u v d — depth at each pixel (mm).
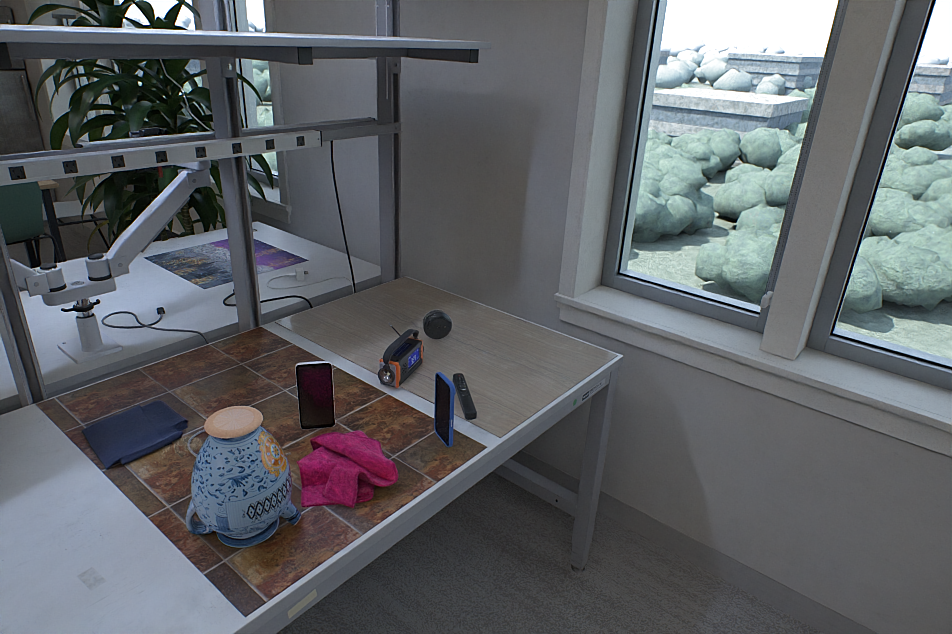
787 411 1833
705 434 2027
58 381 1571
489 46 1801
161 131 1848
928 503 1663
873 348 1806
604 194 2132
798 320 1782
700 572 2166
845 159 1594
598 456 1927
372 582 2067
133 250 1689
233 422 1040
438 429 1417
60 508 1167
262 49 1452
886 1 1450
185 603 990
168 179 2456
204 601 995
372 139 2622
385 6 1925
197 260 2387
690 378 2003
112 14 2366
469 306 2095
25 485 1220
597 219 2146
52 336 1782
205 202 2860
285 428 1424
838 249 1777
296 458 1328
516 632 1918
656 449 2166
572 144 2029
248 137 1661
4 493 1197
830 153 1611
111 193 2659
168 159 1502
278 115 2962
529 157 2149
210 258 2413
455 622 1941
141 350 1730
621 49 1937
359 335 1864
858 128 1557
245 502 1028
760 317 1974
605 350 1843
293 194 3099
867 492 1755
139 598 995
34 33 987
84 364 1648
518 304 2374
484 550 2215
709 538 2133
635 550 2246
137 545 1094
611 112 2005
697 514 2136
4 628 936
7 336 1402
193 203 2845
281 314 2039
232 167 1684
